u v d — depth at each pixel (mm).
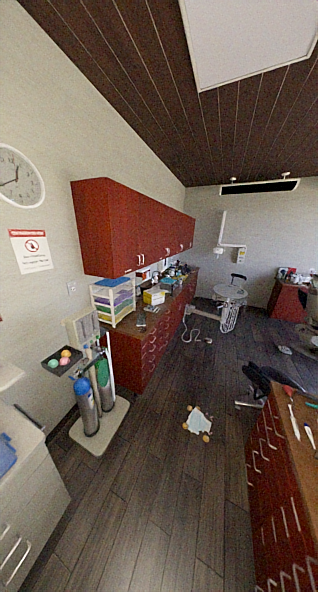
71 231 1169
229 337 2749
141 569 844
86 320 986
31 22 768
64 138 1005
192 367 2118
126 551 890
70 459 1242
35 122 854
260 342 2641
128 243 1319
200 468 1211
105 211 1053
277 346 2556
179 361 2212
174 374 2007
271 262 3401
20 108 788
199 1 686
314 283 2116
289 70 980
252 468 1049
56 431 1380
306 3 684
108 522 977
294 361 2260
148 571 839
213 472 1192
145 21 768
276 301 3215
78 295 1338
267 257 3399
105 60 948
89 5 718
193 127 1531
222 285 2892
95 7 724
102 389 1344
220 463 1240
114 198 1066
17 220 860
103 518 990
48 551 885
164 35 821
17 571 720
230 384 1892
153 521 984
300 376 2022
